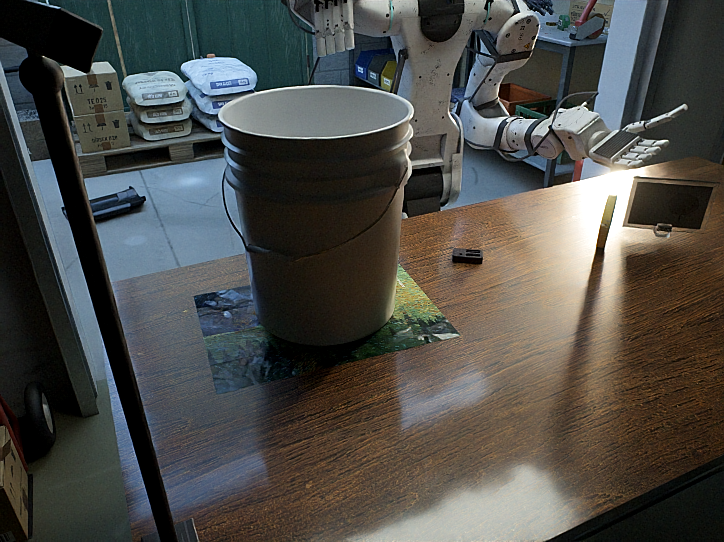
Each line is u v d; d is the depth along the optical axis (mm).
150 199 3308
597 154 1242
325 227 878
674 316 1073
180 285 1178
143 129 3704
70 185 437
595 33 2705
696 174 1665
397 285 1171
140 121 3759
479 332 1036
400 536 694
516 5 1398
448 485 756
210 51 4737
